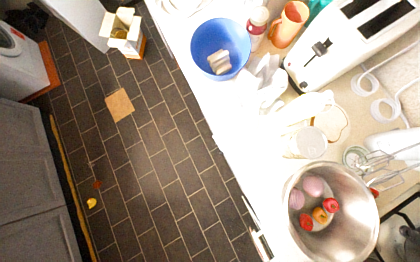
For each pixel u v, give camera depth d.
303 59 0.367
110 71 1.505
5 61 1.148
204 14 0.515
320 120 0.414
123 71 1.501
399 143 0.336
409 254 0.358
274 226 0.388
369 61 0.448
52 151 1.277
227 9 0.517
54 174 1.153
